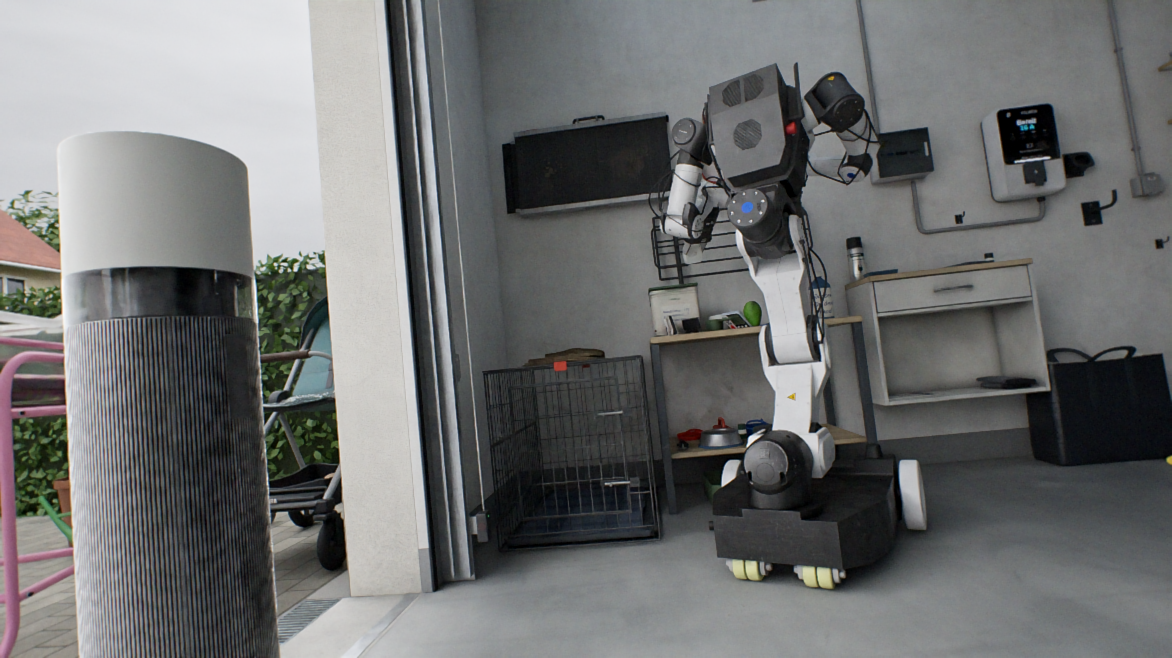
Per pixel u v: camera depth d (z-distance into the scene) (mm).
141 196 764
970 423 2445
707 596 1345
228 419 809
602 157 2637
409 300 1601
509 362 2685
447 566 1623
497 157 2745
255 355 883
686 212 1854
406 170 1688
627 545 1785
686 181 1842
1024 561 1347
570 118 2715
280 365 3442
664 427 2107
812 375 1689
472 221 2346
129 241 754
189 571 763
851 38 2588
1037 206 2461
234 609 783
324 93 1669
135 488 731
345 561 1917
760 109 1571
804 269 1668
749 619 1207
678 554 1655
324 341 2497
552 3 2756
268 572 856
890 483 1549
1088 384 2159
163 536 741
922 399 2214
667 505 2223
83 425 740
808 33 2611
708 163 1888
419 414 1580
